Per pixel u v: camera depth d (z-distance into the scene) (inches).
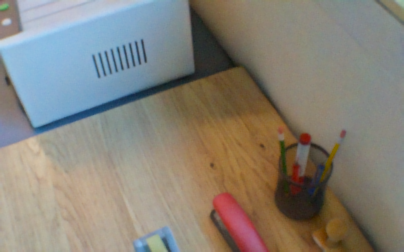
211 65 40.21
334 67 25.56
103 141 33.70
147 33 34.19
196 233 28.54
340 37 23.91
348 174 28.11
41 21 33.39
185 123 34.46
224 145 32.96
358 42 21.23
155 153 32.77
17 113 37.64
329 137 28.96
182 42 36.19
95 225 29.17
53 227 29.15
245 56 38.14
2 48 29.90
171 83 38.99
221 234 28.23
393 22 18.77
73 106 36.13
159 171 31.75
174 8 33.59
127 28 33.14
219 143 33.09
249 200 29.92
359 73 23.38
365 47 20.85
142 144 33.36
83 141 33.79
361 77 23.33
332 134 28.45
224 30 40.77
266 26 32.25
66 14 33.74
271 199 29.88
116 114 35.38
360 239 27.59
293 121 33.47
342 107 26.21
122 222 29.25
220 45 43.24
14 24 31.42
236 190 30.47
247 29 35.72
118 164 32.28
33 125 35.76
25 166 32.49
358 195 27.70
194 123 34.42
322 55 26.37
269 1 30.39
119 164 32.28
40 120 35.67
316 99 28.95
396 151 22.45
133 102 36.12
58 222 29.38
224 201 27.30
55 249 28.10
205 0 42.80
